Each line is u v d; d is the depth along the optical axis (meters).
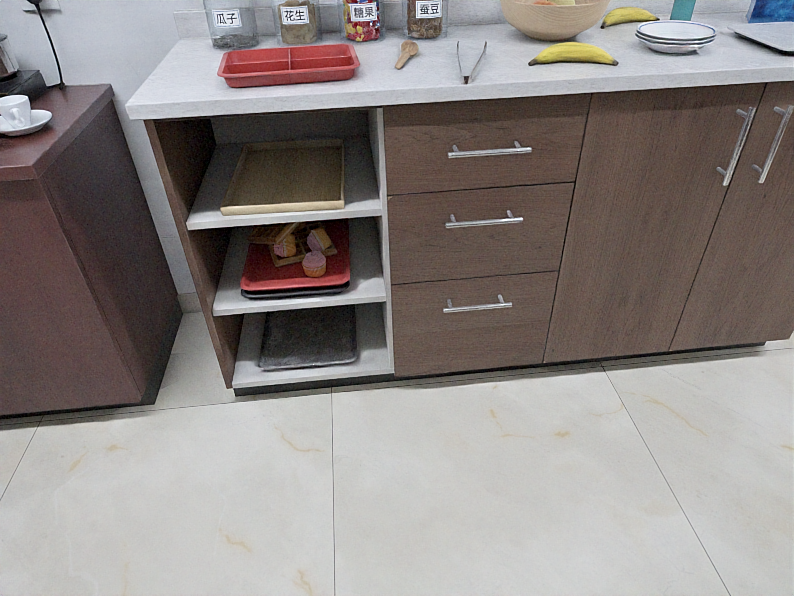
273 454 1.435
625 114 1.138
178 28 1.368
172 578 1.189
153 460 1.429
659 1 1.453
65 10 1.333
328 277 1.414
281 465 1.408
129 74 1.434
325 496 1.336
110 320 1.341
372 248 1.565
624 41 1.269
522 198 1.231
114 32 1.372
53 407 1.455
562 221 1.279
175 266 1.793
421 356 1.490
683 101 1.135
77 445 1.472
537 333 1.486
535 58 1.129
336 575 1.186
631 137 1.171
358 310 1.736
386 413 1.534
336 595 1.153
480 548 1.225
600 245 1.332
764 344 1.708
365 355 1.576
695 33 1.215
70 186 1.205
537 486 1.344
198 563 1.213
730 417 1.496
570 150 1.174
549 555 1.210
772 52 1.171
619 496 1.318
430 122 1.104
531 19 1.220
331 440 1.466
